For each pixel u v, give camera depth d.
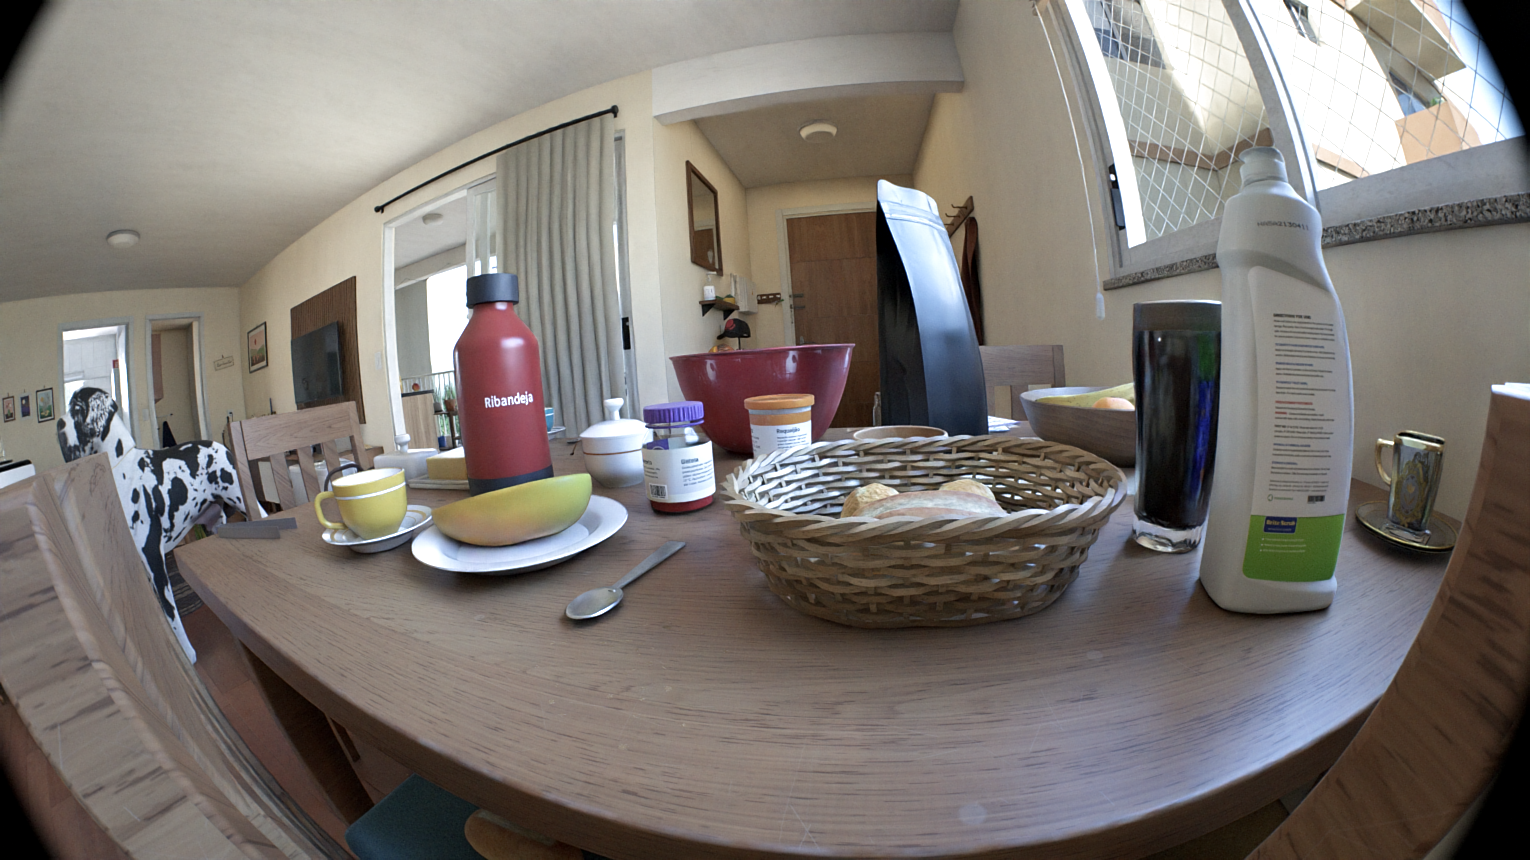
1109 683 0.148
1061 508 0.183
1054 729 0.134
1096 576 0.237
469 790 0.138
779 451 0.367
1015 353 0.972
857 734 0.156
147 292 1.941
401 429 2.749
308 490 0.819
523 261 2.212
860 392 4.064
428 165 2.330
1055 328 1.256
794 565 0.235
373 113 1.636
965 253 2.099
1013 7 0.960
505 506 0.333
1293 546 0.131
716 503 0.473
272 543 0.342
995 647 0.195
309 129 1.487
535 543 0.366
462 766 0.134
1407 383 0.152
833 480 0.378
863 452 0.384
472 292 0.494
